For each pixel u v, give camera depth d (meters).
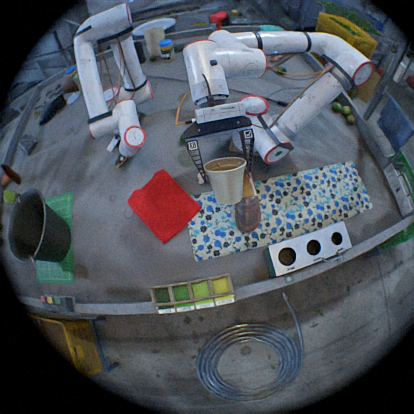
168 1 2.622
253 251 0.753
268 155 0.718
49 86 1.370
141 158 0.934
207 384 0.966
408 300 1.124
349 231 0.771
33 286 0.629
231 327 1.181
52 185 0.880
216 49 0.395
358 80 0.519
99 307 0.581
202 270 0.724
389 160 0.826
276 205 0.828
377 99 0.816
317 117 1.043
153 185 0.870
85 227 0.787
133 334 1.146
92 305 0.581
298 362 1.024
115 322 1.176
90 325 0.970
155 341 1.135
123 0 2.240
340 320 1.163
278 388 0.925
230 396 0.910
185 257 0.745
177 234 0.783
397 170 1.024
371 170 0.899
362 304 1.196
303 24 2.242
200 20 2.000
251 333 1.160
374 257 1.358
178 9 2.335
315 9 1.835
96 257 0.731
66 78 1.023
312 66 1.269
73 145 0.992
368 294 1.226
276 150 0.711
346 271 1.333
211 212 0.819
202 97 0.402
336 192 0.848
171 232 0.770
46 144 1.016
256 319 1.222
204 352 1.096
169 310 0.585
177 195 0.842
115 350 1.063
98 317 1.098
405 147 1.865
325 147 0.954
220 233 0.783
